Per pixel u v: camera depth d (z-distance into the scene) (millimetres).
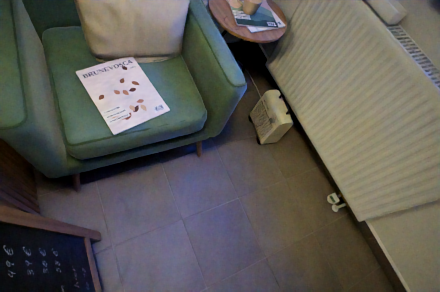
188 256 1055
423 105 819
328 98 1152
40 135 634
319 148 1282
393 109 905
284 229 1224
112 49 834
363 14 912
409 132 876
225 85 812
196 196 1183
